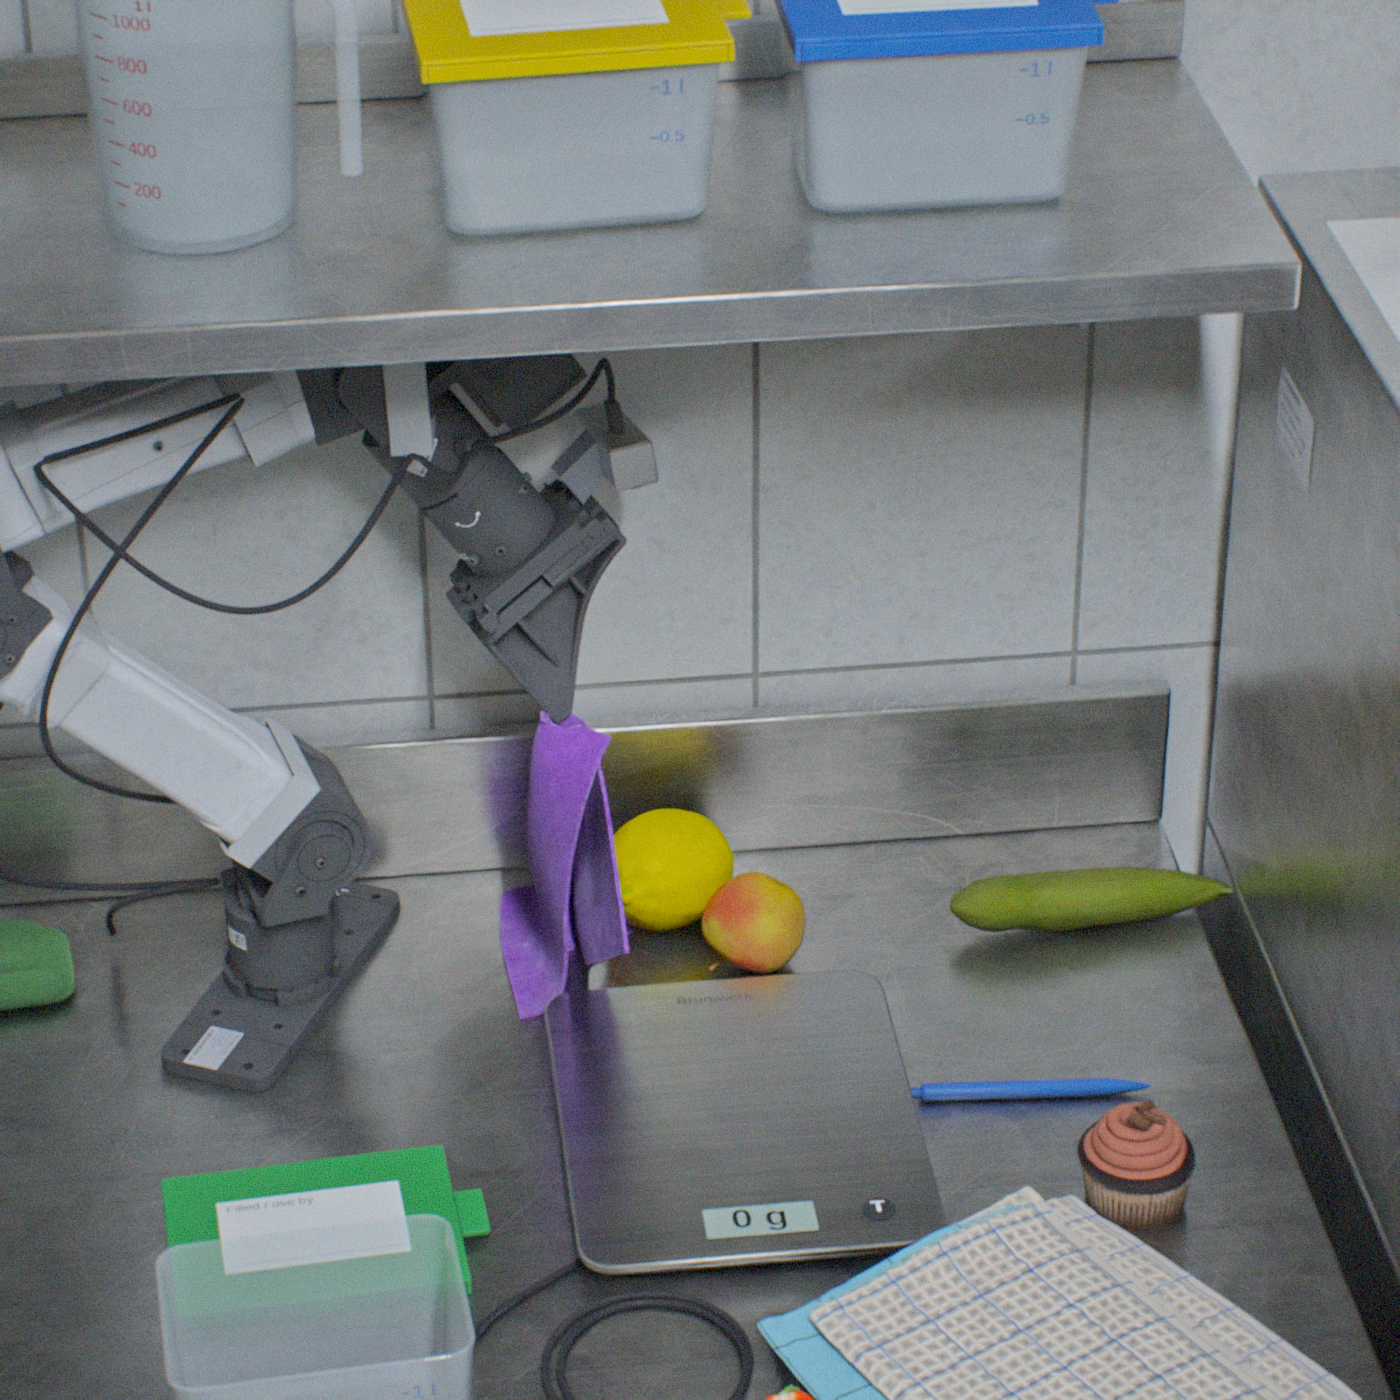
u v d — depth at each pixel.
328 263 1.899
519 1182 2.094
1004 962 2.267
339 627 2.266
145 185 1.887
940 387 2.229
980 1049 2.194
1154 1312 1.971
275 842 2.156
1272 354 2.124
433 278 1.883
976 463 2.259
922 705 2.328
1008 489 2.271
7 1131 2.135
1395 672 1.923
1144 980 2.251
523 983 2.247
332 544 2.235
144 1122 2.141
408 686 2.294
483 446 2.064
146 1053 2.195
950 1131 2.130
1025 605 2.317
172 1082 2.172
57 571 2.223
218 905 2.322
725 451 2.234
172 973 2.262
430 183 1.981
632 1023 2.181
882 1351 1.943
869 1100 2.119
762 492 2.252
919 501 2.268
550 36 1.880
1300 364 2.065
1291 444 2.094
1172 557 2.311
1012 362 2.226
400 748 2.296
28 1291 2.018
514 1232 2.057
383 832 2.326
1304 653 2.099
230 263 1.899
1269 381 2.134
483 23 1.894
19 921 2.266
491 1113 2.146
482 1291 2.016
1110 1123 2.046
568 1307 2.005
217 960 2.273
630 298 1.863
